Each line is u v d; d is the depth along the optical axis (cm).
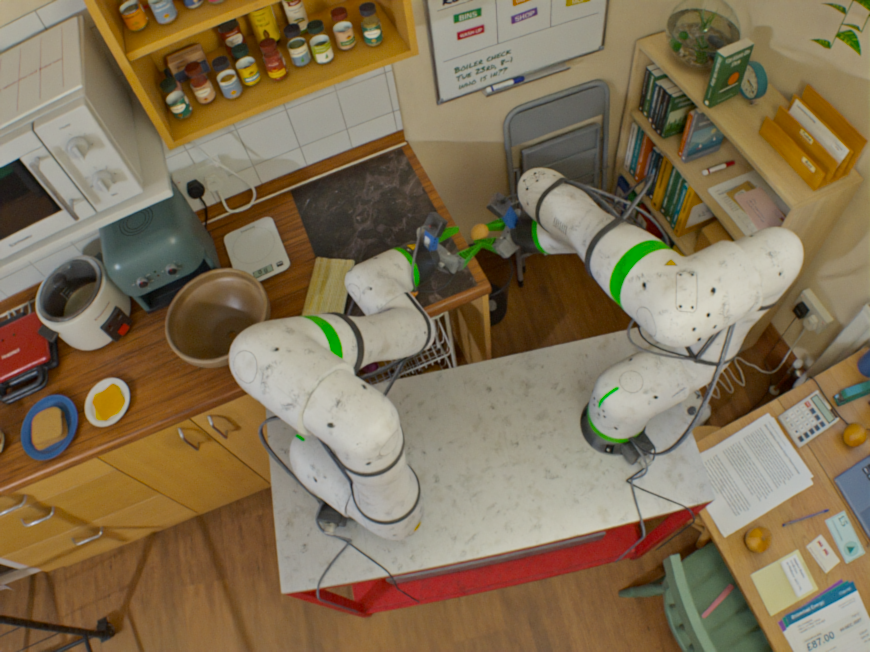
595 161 234.3
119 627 219.5
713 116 175.7
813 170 156.0
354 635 212.6
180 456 183.5
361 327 110.9
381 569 136.0
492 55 183.3
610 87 215.8
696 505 135.8
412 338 125.6
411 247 140.4
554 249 136.6
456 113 198.9
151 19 116.6
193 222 164.6
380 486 98.2
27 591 228.5
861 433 148.8
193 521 238.1
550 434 147.2
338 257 179.8
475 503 141.2
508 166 222.3
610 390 124.8
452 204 235.9
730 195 197.3
